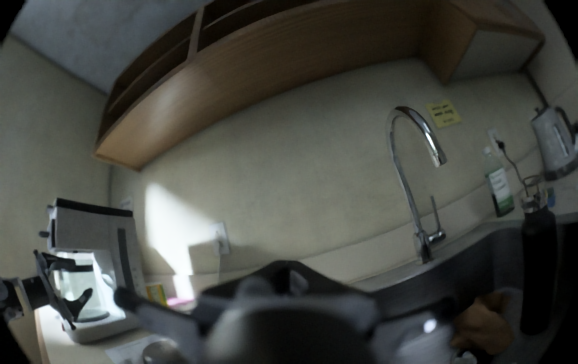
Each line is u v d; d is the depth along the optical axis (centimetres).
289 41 45.8
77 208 23.7
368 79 59.6
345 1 32.3
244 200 62.3
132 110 47.0
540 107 27.1
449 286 26.6
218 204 64.8
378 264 44.5
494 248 23.8
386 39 47.6
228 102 65.0
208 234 63.4
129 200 83.4
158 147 75.2
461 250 28.2
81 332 12.1
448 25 30.7
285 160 61.3
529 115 31.1
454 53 35.8
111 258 28.8
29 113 30.4
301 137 61.6
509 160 33.7
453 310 5.1
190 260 63.3
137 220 77.9
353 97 59.7
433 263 30.9
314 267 49.4
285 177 60.0
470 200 39.0
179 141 77.3
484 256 24.8
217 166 68.6
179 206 70.2
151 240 71.8
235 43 42.1
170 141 74.7
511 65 32.6
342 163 55.9
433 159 22.9
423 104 51.7
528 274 8.0
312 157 59.0
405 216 47.0
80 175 72.1
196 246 63.8
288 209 57.5
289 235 55.5
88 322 15.9
